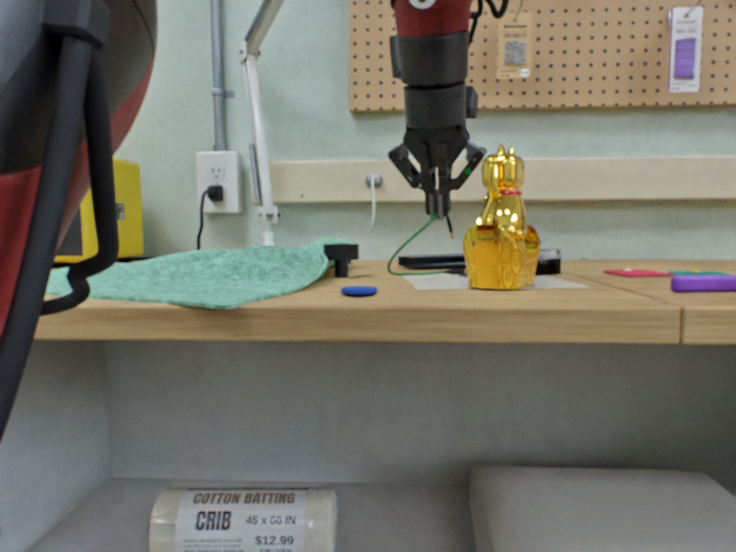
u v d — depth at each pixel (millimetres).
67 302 234
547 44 1066
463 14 601
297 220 1158
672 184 1070
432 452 1161
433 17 592
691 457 1131
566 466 1147
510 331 494
